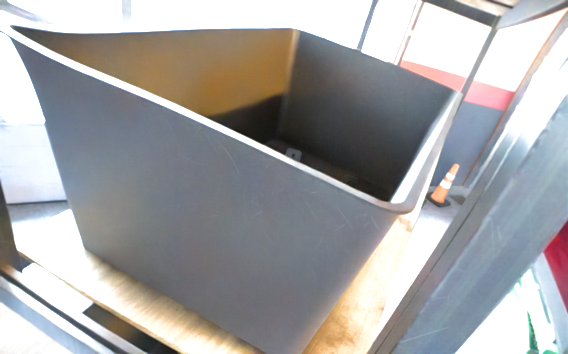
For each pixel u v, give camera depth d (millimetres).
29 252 565
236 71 824
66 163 481
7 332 458
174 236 471
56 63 381
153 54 589
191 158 379
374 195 1041
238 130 931
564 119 148
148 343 1082
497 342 2717
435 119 964
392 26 2948
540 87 190
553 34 3741
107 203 492
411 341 243
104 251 573
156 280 556
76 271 565
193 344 526
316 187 334
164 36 593
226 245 437
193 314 566
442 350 237
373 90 992
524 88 4042
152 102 348
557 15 3641
